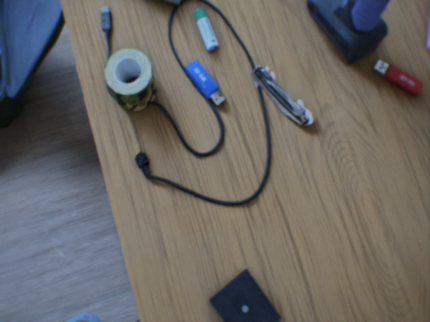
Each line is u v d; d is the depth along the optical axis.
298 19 0.595
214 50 0.583
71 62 1.378
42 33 1.020
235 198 0.544
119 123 0.563
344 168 0.553
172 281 0.524
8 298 1.232
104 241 1.265
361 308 0.518
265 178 0.546
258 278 0.525
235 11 0.597
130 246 0.532
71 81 1.365
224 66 0.580
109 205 1.287
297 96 0.572
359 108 0.569
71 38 0.588
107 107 0.568
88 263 1.253
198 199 0.544
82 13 0.595
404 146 0.559
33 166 1.310
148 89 0.534
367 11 0.502
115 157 0.554
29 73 1.031
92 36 0.588
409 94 0.573
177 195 0.545
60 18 0.878
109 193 0.545
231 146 0.558
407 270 0.527
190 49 0.585
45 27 1.013
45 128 1.334
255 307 0.507
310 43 0.587
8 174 1.304
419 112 0.568
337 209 0.542
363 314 0.517
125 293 1.236
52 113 1.344
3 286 1.239
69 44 1.391
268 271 0.526
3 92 1.195
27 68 1.124
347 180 0.550
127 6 0.597
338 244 0.533
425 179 0.550
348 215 0.541
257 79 0.572
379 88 0.575
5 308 1.227
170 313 0.516
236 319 0.504
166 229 0.536
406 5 0.600
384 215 0.541
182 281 0.524
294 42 0.588
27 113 1.343
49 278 1.244
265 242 0.533
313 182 0.549
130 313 1.225
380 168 0.553
